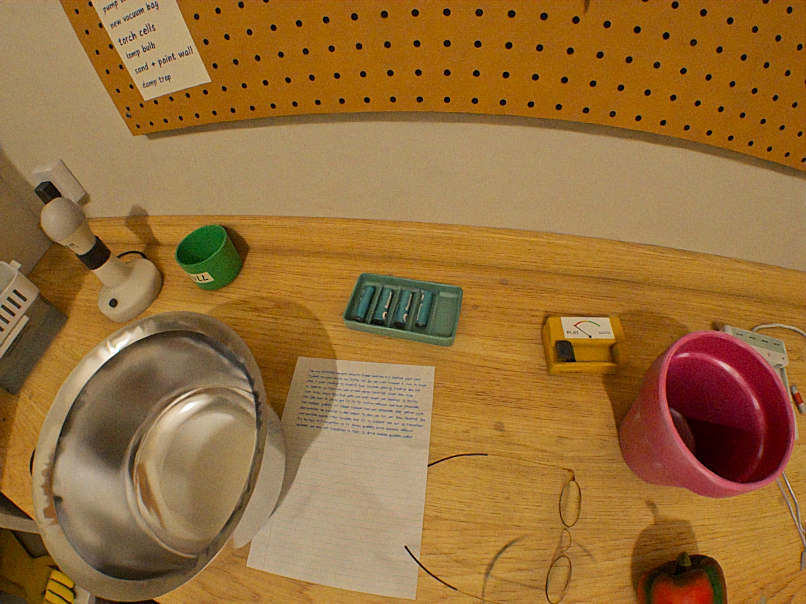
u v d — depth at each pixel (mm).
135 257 565
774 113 206
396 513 309
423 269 481
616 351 349
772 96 196
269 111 328
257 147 395
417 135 351
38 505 205
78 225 375
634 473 300
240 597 269
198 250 507
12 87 327
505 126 323
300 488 329
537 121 310
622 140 302
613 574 252
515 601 253
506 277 460
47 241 634
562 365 353
